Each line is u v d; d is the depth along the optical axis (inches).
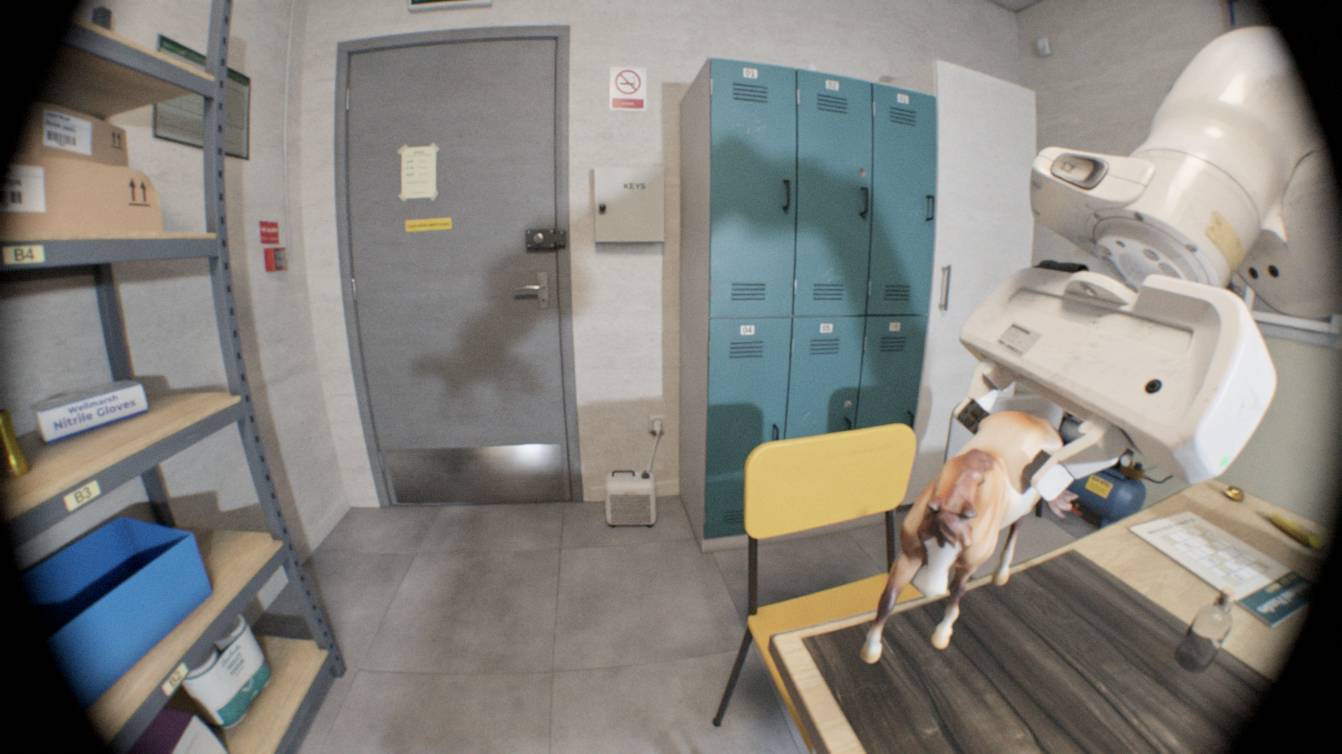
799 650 16.34
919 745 11.34
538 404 75.28
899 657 15.27
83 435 19.25
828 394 62.21
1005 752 10.28
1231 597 9.86
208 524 38.33
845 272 58.55
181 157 34.68
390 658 42.07
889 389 64.00
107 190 17.92
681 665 44.89
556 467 78.29
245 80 42.88
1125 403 5.76
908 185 57.37
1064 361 7.57
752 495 30.21
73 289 22.98
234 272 45.82
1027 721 11.16
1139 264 7.50
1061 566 18.81
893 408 64.91
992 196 60.85
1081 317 7.81
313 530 59.87
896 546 64.43
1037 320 8.97
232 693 26.02
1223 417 4.23
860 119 54.13
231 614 25.02
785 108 52.26
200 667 23.94
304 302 62.66
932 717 12.30
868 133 54.75
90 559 20.05
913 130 55.69
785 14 67.08
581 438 77.87
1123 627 13.88
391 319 67.73
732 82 50.48
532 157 66.27
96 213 17.31
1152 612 14.11
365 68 57.79
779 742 34.77
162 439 21.56
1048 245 77.71
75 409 19.00
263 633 41.02
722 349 57.91
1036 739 10.39
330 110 58.14
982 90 56.67
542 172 67.08
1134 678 11.31
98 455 17.09
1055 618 15.53
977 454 6.24
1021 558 34.01
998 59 75.22
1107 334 6.84
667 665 44.90
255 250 49.91
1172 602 14.30
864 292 59.71
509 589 56.39
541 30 61.16
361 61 57.36
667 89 67.23
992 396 10.25
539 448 76.97
